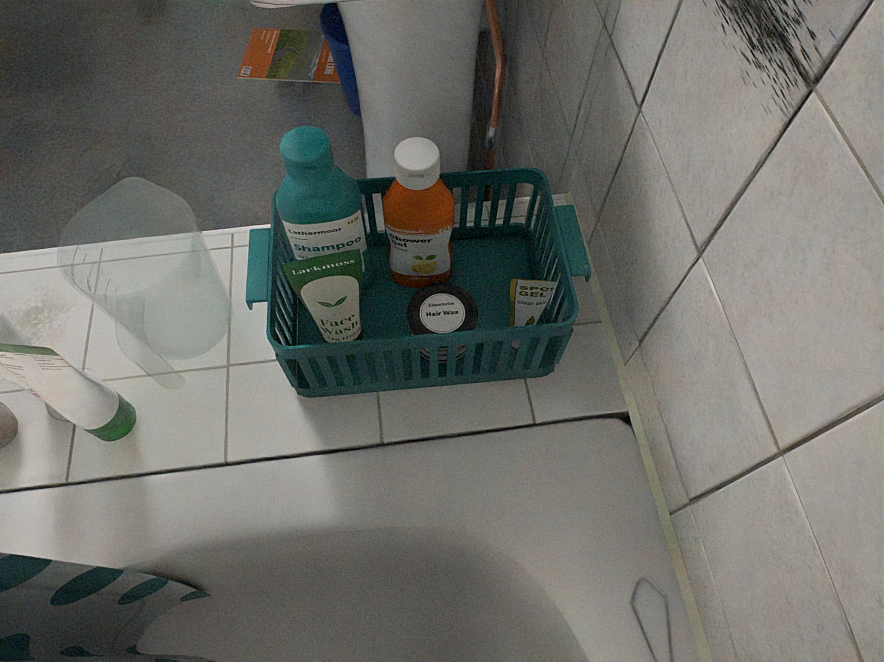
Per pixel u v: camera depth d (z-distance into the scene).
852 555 0.313
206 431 0.584
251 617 0.721
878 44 0.259
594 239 0.657
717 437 0.442
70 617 0.470
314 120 1.543
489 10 0.810
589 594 0.517
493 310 0.642
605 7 0.551
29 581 0.386
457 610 0.745
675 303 0.484
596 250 0.655
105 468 0.566
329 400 0.600
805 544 0.351
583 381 0.611
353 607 0.742
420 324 0.576
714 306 0.425
